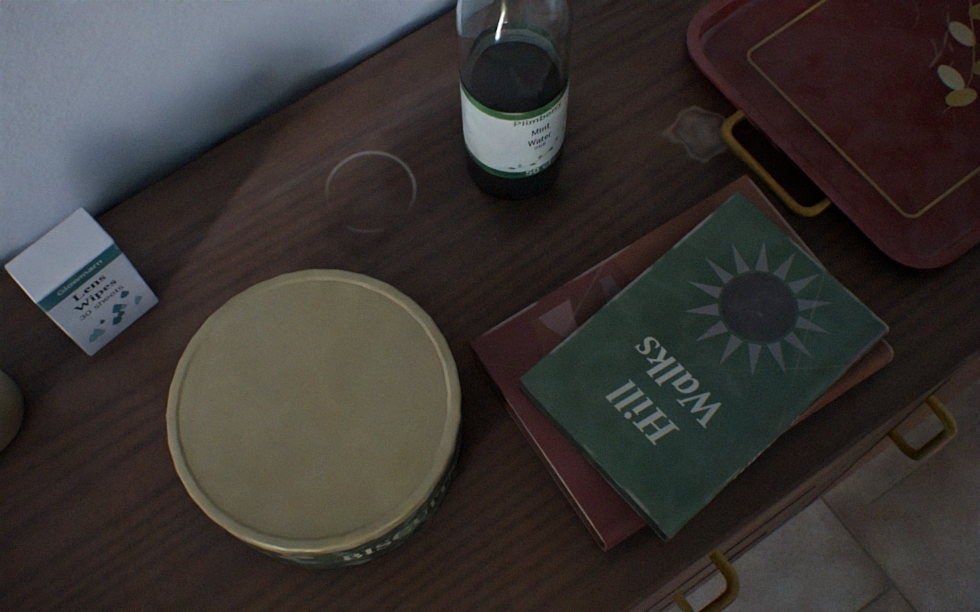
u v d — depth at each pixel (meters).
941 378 0.775
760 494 0.746
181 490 0.756
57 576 0.736
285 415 0.697
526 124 0.731
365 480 0.680
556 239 0.820
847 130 0.846
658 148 0.847
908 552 1.574
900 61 0.868
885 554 1.574
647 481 0.703
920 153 0.837
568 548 0.736
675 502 0.698
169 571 0.736
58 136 0.769
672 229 0.791
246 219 0.832
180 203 0.838
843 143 0.842
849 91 0.859
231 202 0.838
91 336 0.775
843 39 0.877
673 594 1.049
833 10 0.887
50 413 0.778
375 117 0.863
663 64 0.875
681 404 0.721
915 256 0.785
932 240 0.810
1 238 0.818
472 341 0.762
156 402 0.780
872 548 1.578
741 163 0.841
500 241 0.821
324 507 0.674
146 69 0.768
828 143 0.842
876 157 0.837
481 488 0.752
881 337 0.740
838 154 0.839
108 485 0.758
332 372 0.707
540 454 0.758
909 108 0.852
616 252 0.815
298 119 0.864
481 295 0.805
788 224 0.790
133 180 0.857
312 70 0.882
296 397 0.701
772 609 1.549
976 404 1.653
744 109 0.833
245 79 0.841
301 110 0.867
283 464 0.685
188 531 0.745
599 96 0.866
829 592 1.557
